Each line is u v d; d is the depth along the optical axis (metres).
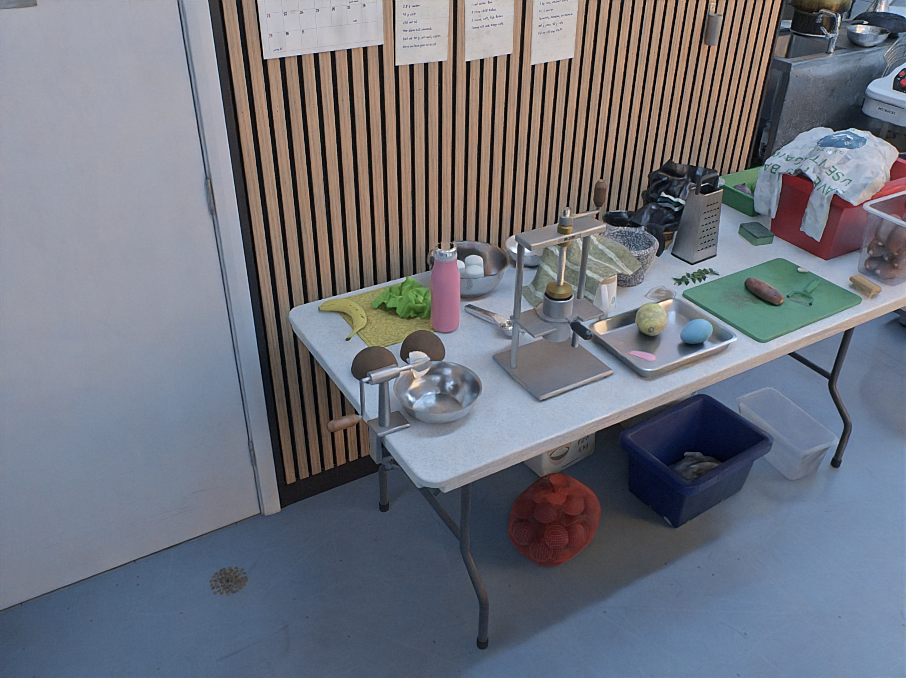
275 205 2.044
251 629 2.175
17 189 1.723
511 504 2.576
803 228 2.365
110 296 1.940
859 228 2.379
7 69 1.609
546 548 2.302
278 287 2.162
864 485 2.669
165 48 1.739
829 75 3.922
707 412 2.688
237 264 2.054
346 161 2.087
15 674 2.053
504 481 2.663
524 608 2.244
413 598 2.267
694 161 2.761
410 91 2.098
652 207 2.418
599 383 1.865
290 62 1.889
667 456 2.695
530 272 2.301
